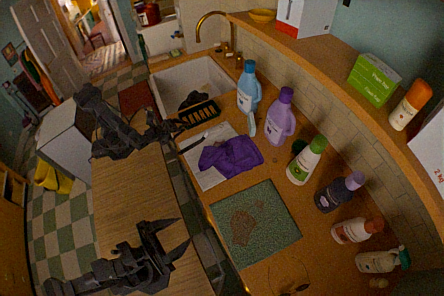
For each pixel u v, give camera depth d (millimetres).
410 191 395
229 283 1160
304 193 667
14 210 1056
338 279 468
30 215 1304
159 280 548
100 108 542
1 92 1360
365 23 352
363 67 270
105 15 3018
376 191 552
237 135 825
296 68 731
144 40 1158
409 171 215
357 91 308
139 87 2472
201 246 1331
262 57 925
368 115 273
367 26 352
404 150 227
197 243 1345
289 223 601
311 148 519
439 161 168
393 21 268
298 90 789
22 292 549
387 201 505
